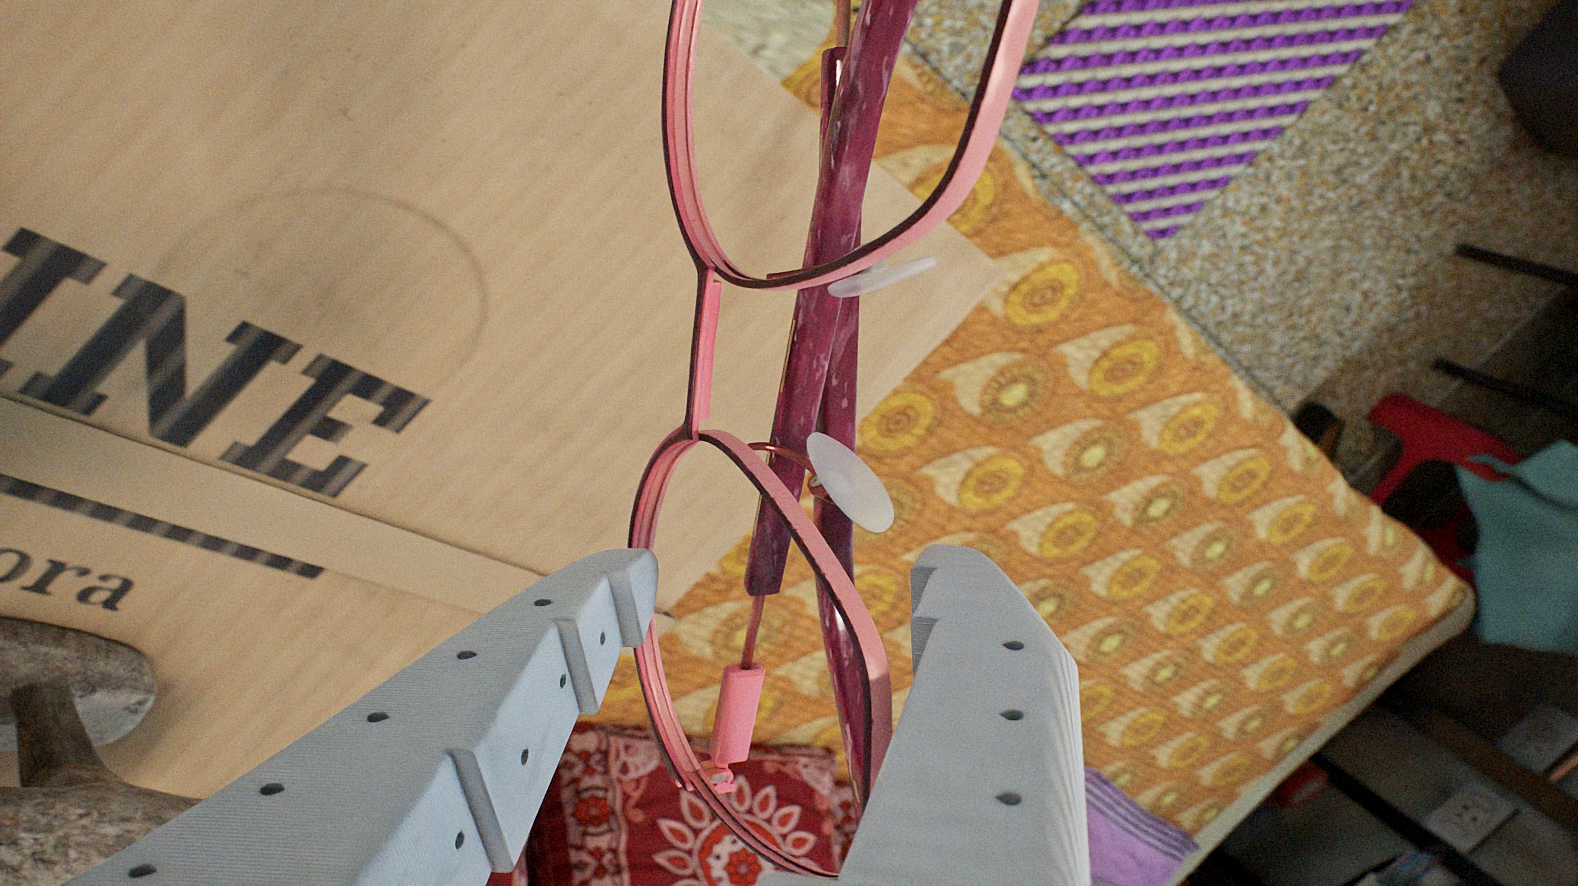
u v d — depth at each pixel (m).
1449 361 2.145
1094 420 1.199
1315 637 1.727
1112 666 1.498
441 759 0.091
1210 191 1.610
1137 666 1.528
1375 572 1.691
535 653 0.104
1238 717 1.759
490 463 0.266
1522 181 1.958
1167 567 1.425
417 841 0.086
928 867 0.077
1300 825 2.639
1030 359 1.102
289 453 0.242
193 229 0.209
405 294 0.234
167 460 0.229
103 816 0.196
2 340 0.205
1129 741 1.637
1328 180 1.724
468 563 0.277
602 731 1.090
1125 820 1.727
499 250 0.238
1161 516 1.355
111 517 0.232
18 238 0.197
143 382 0.220
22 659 0.228
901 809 0.083
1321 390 2.031
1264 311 1.830
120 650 0.244
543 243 0.242
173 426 0.228
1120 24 1.380
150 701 0.248
